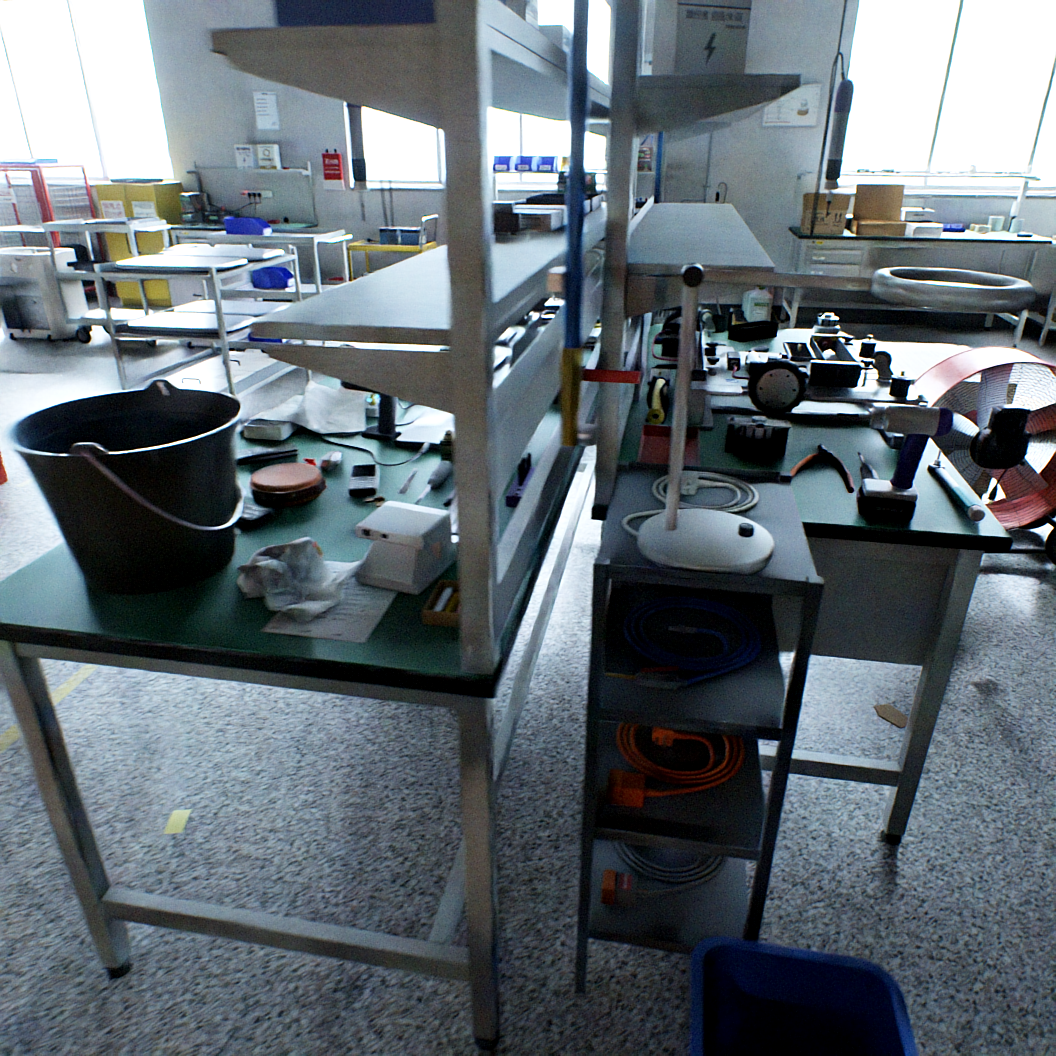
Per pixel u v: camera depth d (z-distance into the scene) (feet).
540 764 6.548
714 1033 3.640
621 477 4.532
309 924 4.430
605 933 4.519
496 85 3.880
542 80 3.587
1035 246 19.388
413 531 3.808
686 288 3.249
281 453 5.511
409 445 5.714
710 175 22.255
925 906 5.329
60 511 3.621
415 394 2.859
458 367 2.724
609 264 4.370
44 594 3.846
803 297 23.170
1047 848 5.774
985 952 5.025
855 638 5.322
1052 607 8.818
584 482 10.308
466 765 3.585
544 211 6.228
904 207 21.725
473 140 2.409
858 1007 3.414
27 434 3.819
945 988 4.808
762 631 4.527
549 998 4.745
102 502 3.533
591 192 8.967
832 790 6.291
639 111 4.080
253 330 2.948
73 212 26.130
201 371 14.721
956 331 22.209
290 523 4.581
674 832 4.209
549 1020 4.625
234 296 17.322
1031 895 5.410
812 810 6.100
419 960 4.268
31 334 20.606
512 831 5.904
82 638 3.548
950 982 4.843
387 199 24.130
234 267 13.184
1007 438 9.129
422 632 3.553
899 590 5.119
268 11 22.523
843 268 20.337
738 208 22.482
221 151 24.421
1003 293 2.831
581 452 5.757
